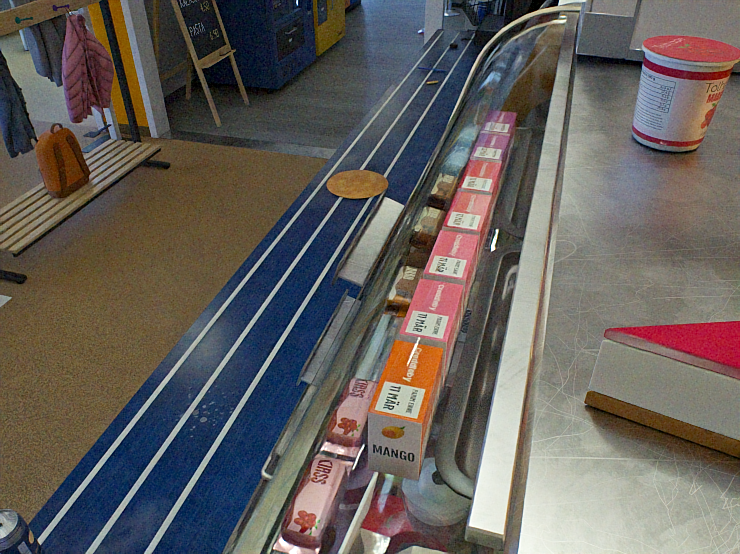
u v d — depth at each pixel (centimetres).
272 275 156.7
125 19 407.5
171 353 133.6
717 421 23.4
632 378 24.3
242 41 504.7
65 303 297.4
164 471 108.9
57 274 317.1
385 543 40.1
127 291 304.7
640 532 21.5
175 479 107.5
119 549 96.9
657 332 23.4
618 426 25.3
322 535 39.0
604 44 63.6
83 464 110.2
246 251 332.6
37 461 222.2
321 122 478.1
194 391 124.5
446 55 307.7
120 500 104.2
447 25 712.9
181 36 513.5
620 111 53.5
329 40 618.9
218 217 362.1
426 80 277.1
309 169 412.0
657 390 24.0
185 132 464.7
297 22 535.0
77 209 340.4
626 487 23.0
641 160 45.6
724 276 33.7
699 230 37.6
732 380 22.2
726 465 23.7
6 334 279.2
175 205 374.4
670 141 45.9
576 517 22.0
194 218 361.5
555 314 31.2
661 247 36.1
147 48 427.0
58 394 248.9
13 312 292.1
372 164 207.9
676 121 44.8
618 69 62.9
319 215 180.8
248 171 410.6
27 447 227.3
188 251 333.2
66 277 314.8
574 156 46.2
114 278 313.7
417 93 263.4
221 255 329.7
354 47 643.2
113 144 404.6
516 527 21.9
